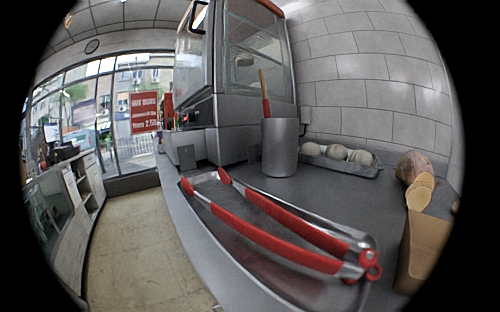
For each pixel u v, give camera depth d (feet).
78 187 2.364
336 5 0.583
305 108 1.484
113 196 4.787
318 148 1.079
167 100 3.785
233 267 0.266
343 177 0.717
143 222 3.619
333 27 0.820
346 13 0.565
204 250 0.321
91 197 2.873
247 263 0.270
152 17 3.271
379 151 0.851
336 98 1.169
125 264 1.691
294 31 1.248
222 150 0.937
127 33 3.276
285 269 0.237
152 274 1.775
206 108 0.950
